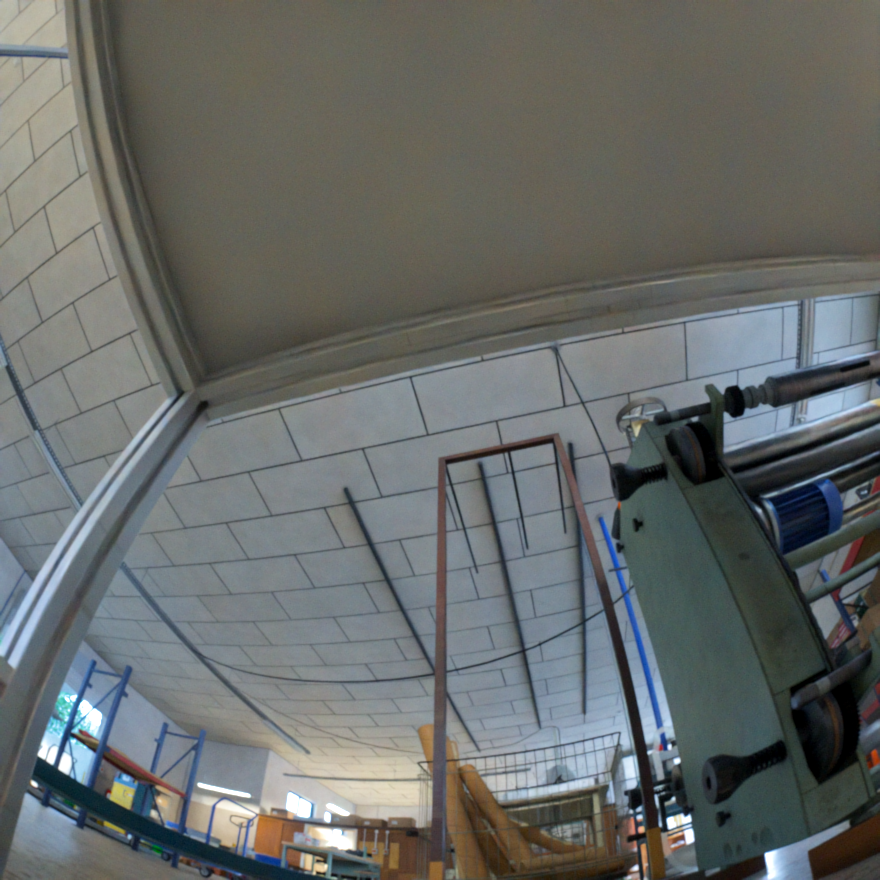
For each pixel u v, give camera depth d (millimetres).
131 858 1098
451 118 462
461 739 8268
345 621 6141
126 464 465
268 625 6307
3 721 173
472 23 393
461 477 4880
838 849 203
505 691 7116
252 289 570
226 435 4693
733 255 521
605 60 406
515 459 4761
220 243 537
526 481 4894
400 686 7043
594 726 8146
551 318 545
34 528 5730
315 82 435
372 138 476
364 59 421
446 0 375
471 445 4690
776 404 891
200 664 7173
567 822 2556
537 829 1644
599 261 543
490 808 1664
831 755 302
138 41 367
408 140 477
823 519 1030
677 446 957
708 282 497
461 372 4309
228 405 597
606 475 4846
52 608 277
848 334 3842
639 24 369
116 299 3927
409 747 8561
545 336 544
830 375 846
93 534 357
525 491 4958
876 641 338
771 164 443
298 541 5392
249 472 4918
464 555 5428
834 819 232
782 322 3897
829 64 321
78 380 4378
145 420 4623
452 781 1709
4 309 3869
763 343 4016
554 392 4384
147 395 4468
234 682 7400
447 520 5167
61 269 3710
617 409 4456
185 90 424
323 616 6107
